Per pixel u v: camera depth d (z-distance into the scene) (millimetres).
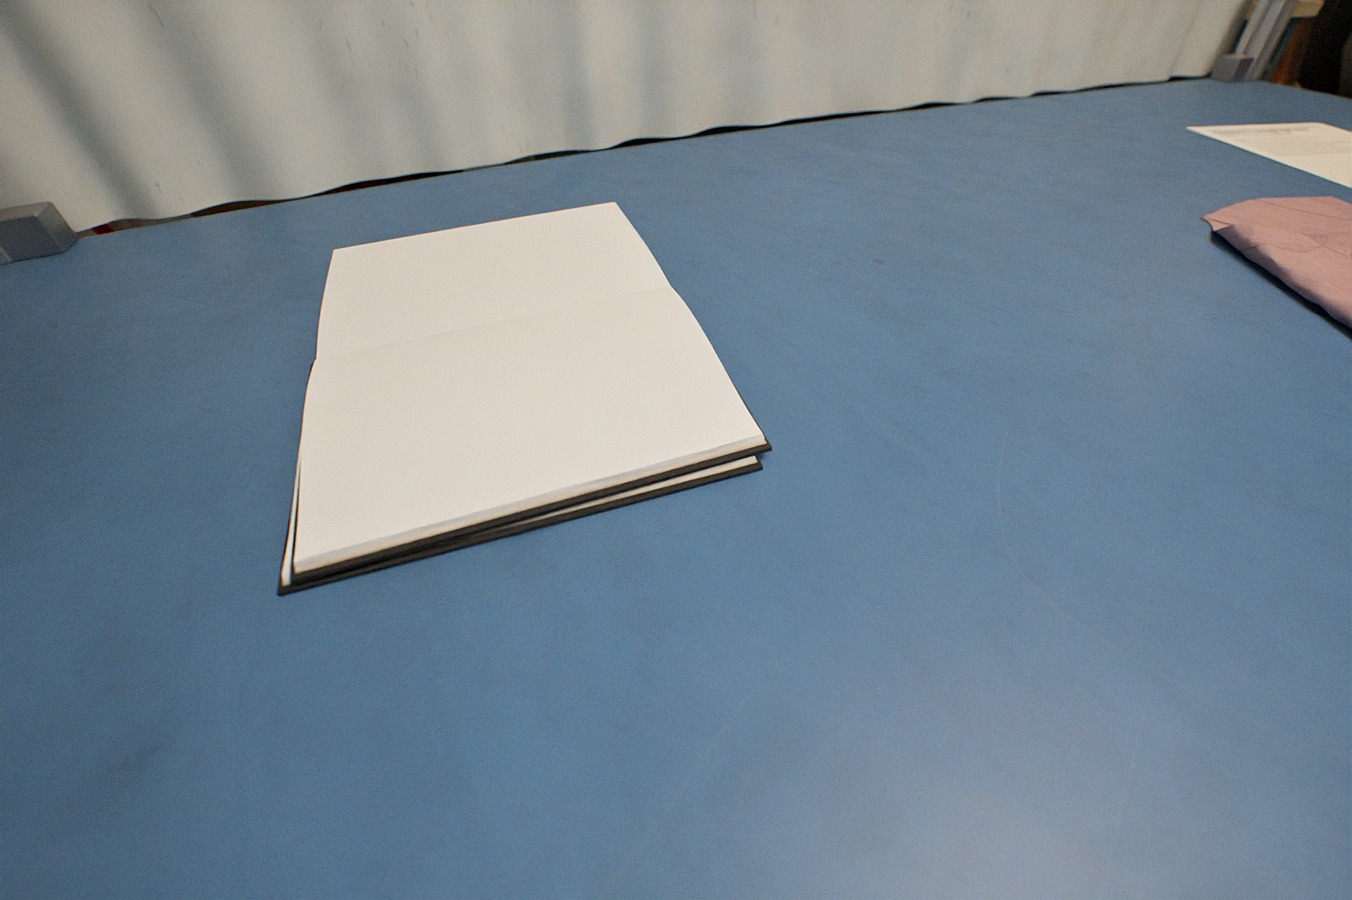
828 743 191
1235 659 208
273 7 501
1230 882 159
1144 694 200
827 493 273
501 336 331
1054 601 228
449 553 250
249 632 222
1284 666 205
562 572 242
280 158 560
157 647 218
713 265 446
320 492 258
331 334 337
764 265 445
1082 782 180
